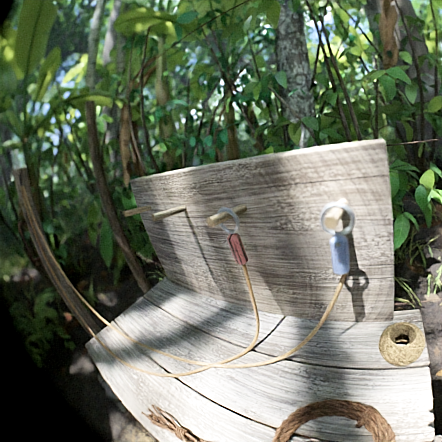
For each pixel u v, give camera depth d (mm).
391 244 279
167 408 107
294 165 280
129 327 254
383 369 228
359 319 330
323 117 957
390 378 202
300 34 1193
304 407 156
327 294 327
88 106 665
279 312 369
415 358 206
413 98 1096
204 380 191
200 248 373
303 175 281
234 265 359
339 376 221
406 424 118
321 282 322
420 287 836
